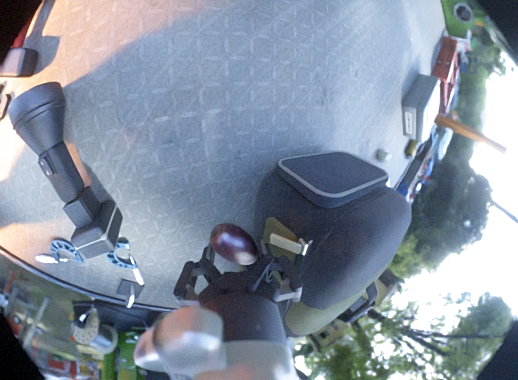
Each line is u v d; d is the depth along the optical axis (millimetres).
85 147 182
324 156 357
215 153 303
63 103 117
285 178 289
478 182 2417
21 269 542
